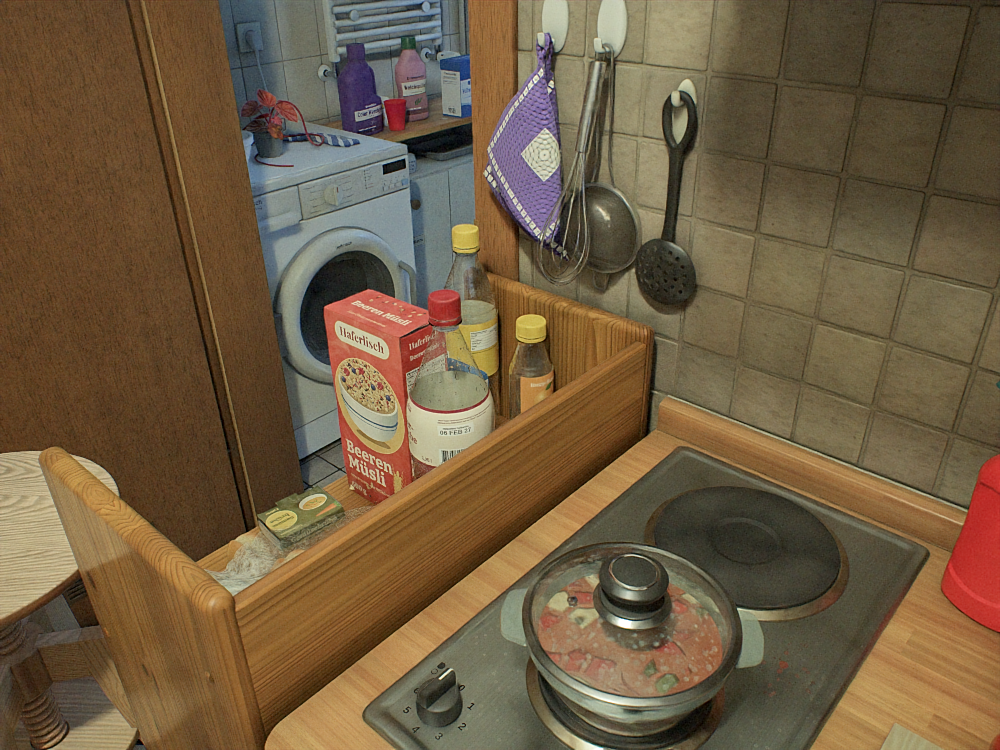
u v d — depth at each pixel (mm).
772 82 775
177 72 1586
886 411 827
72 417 1642
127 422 1734
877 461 854
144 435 1774
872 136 732
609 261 945
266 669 643
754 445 927
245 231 1815
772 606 740
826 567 781
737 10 769
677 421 989
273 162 2170
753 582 766
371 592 712
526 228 976
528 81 921
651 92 863
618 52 866
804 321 848
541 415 828
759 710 655
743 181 832
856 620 736
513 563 812
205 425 1879
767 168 811
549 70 920
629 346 942
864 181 753
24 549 901
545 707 654
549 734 639
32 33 1367
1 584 855
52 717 1068
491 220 1083
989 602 719
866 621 734
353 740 642
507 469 812
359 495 1023
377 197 2313
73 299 1565
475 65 998
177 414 1816
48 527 933
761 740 632
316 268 2171
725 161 837
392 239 2406
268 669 645
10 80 1367
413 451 816
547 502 895
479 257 1127
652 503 884
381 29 2732
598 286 1016
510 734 640
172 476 1861
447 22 3054
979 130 675
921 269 749
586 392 881
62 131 1451
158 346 1726
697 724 635
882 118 721
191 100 1625
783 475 916
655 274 920
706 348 943
